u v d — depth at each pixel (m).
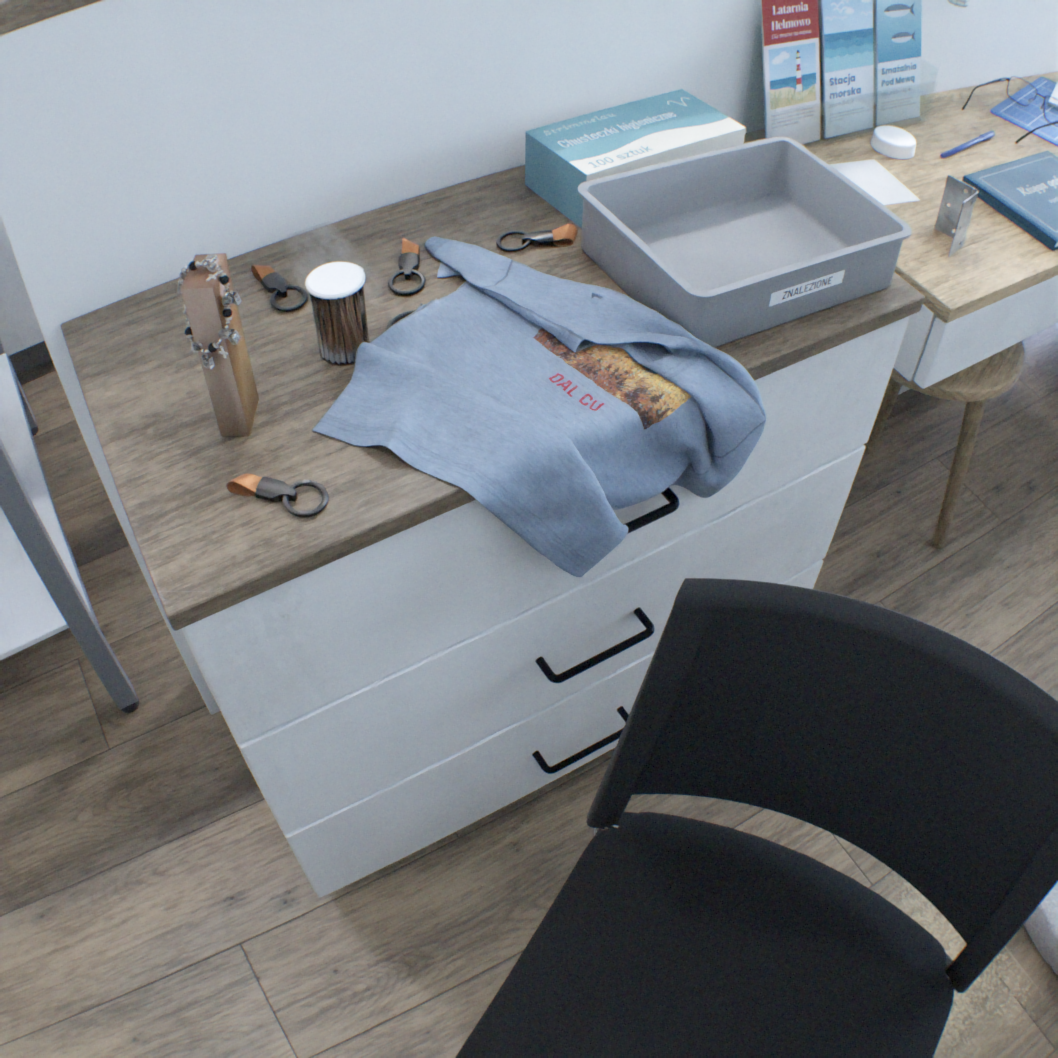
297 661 0.859
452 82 1.003
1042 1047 1.193
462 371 0.890
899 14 1.220
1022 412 2.037
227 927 1.333
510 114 1.072
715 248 1.018
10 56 0.730
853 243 1.016
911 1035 0.811
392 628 0.901
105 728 1.534
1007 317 1.134
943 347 1.092
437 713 1.056
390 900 1.372
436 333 0.905
